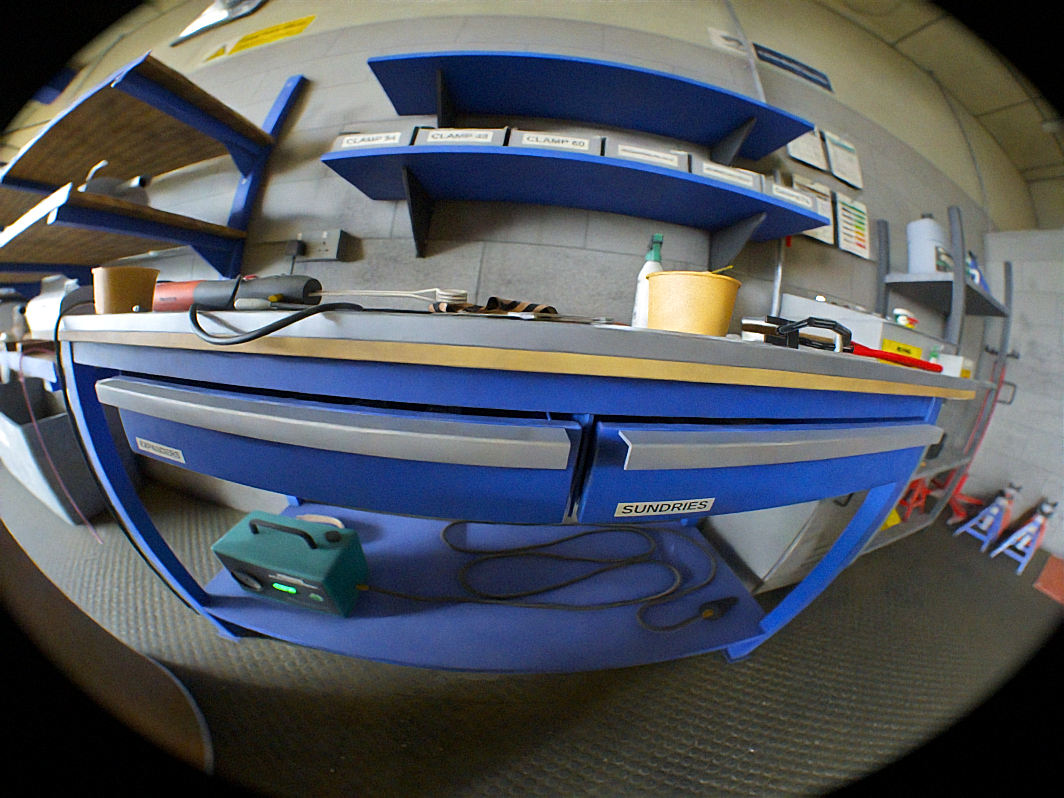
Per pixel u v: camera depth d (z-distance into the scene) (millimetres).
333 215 661
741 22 476
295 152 595
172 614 306
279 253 671
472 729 260
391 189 592
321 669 343
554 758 190
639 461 203
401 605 498
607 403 239
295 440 186
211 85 432
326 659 377
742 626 438
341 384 222
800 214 487
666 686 380
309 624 377
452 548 723
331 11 381
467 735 242
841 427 248
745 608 495
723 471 244
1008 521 501
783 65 551
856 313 511
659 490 244
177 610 327
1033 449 513
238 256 644
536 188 591
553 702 352
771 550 624
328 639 353
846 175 664
